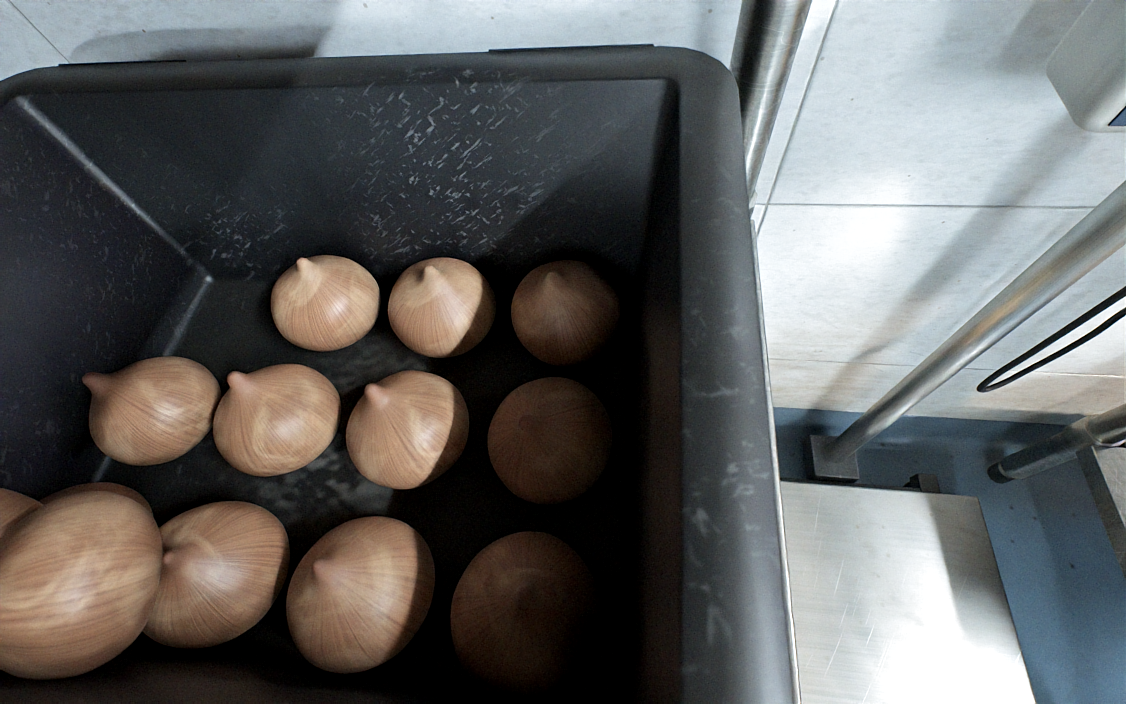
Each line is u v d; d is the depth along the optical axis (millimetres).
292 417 292
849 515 780
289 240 370
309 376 313
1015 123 376
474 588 232
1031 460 771
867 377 736
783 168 434
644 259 325
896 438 904
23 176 300
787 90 373
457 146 289
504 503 305
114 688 194
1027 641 749
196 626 244
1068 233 387
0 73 437
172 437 308
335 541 249
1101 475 653
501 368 351
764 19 278
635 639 198
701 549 138
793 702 120
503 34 360
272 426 286
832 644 701
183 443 315
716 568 135
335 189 324
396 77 265
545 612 220
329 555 237
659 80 245
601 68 251
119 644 204
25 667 187
